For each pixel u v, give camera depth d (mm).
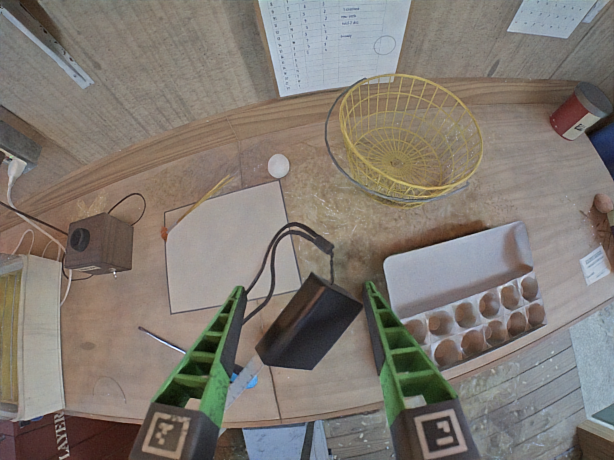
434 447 55
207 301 418
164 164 527
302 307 115
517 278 349
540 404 916
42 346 355
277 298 414
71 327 422
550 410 892
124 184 524
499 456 860
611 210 391
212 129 468
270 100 444
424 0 276
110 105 345
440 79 436
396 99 477
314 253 433
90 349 404
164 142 461
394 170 464
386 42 327
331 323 126
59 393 354
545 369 976
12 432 433
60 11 180
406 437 61
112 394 371
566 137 458
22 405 269
